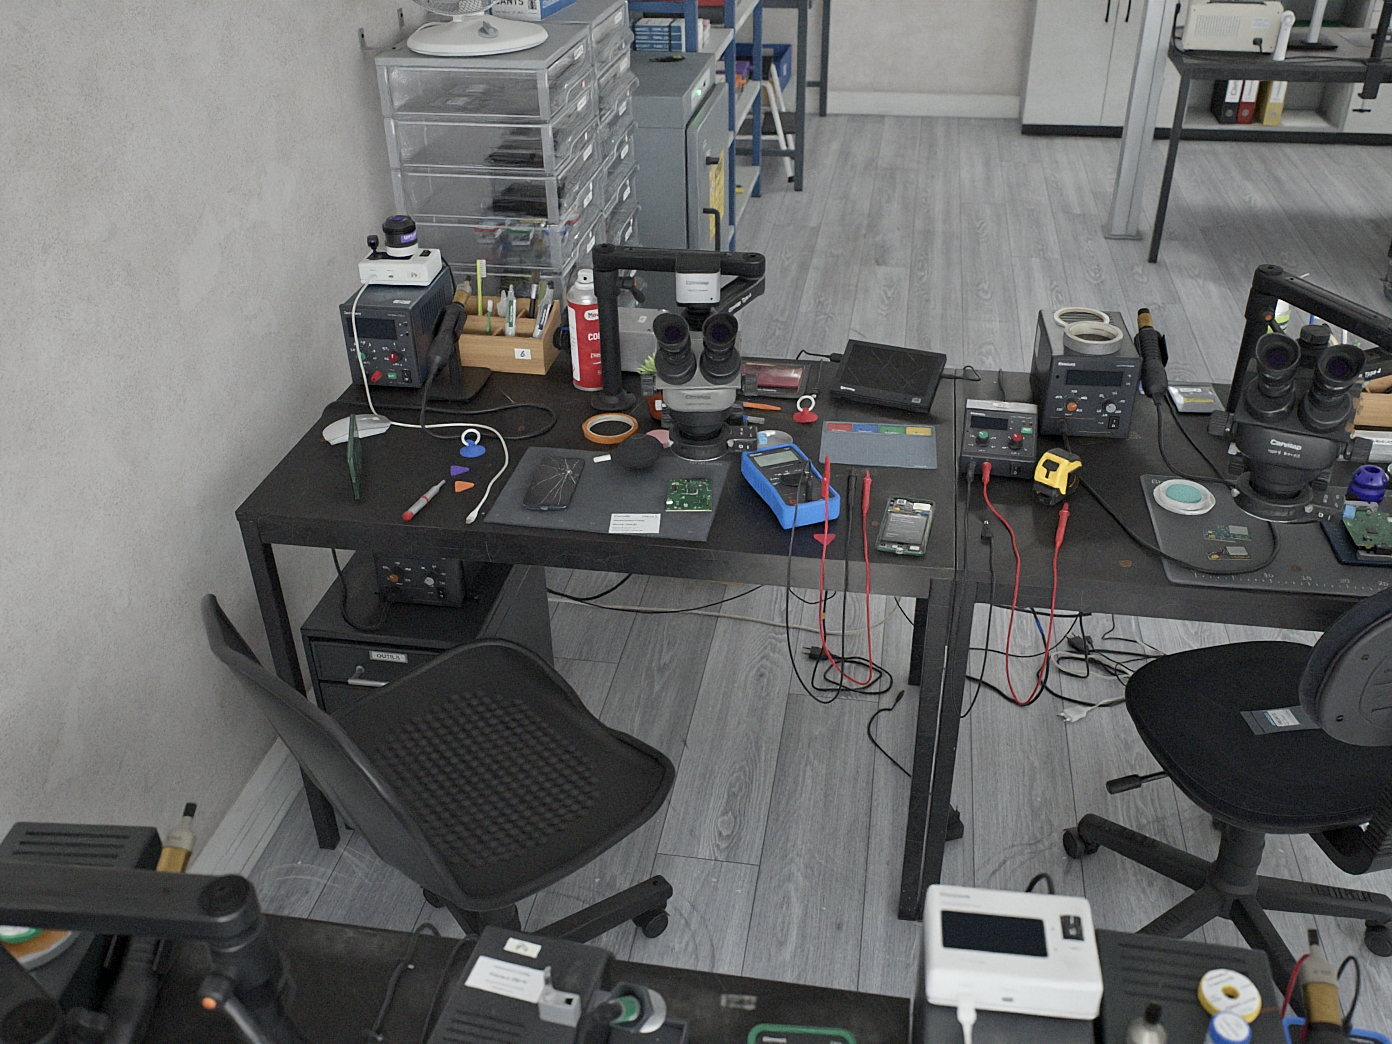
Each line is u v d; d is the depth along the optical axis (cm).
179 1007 118.3
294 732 139.0
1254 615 173.9
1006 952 97.3
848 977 207.6
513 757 181.3
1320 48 456.6
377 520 191.5
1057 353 203.1
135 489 192.7
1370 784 177.1
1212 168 581.1
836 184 570.0
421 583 211.7
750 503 193.9
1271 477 159.9
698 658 279.8
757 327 434.7
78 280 175.7
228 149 211.4
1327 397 147.5
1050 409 207.0
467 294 227.6
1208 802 176.8
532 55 251.1
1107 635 284.4
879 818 237.8
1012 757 251.3
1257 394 154.5
